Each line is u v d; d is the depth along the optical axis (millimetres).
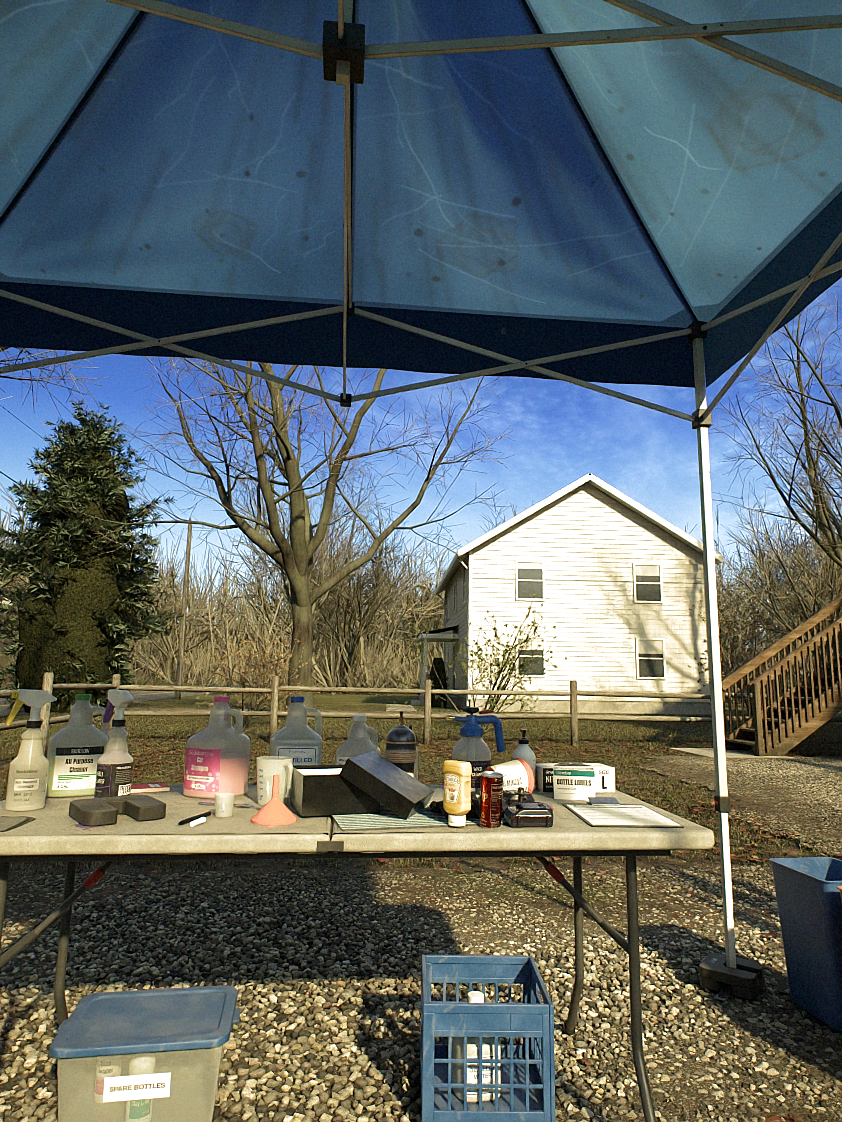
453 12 2030
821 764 10035
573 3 1956
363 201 2528
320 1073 1997
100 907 3405
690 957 2888
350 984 2574
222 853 1575
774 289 2570
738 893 3773
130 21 2049
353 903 3509
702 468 2917
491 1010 1794
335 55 1369
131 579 21075
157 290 2856
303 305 2924
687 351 3072
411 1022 2294
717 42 1495
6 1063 2025
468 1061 1776
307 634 18871
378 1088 1941
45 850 1529
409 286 2852
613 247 2706
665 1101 1893
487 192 2467
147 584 21534
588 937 3080
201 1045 1722
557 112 2284
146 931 3091
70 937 3015
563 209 2553
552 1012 1796
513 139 2325
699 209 2449
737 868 4289
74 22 1970
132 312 2848
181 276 2777
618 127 2278
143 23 2059
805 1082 1999
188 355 2841
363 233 2639
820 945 2342
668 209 2508
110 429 21580
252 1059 2061
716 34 1491
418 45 1406
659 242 2685
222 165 2361
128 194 2461
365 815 1790
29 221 2569
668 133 2199
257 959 2823
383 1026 2269
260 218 2556
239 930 3100
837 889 2321
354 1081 1977
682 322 3058
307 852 1593
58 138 2314
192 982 2595
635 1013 1737
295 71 2152
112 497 20808
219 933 3068
